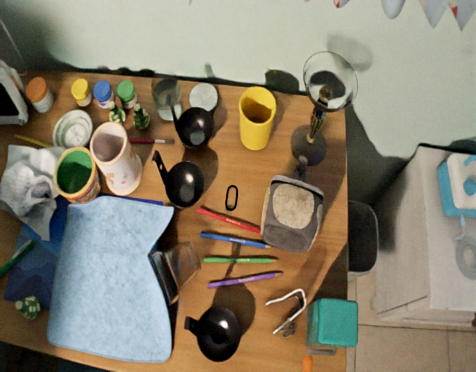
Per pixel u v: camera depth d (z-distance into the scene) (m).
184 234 0.673
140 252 0.654
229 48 0.729
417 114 0.815
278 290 0.641
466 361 1.161
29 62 0.823
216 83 0.831
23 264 0.642
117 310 0.619
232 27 0.679
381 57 0.684
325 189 0.708
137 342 0.602
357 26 0.630
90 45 0.757
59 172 0.645
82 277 0.636
